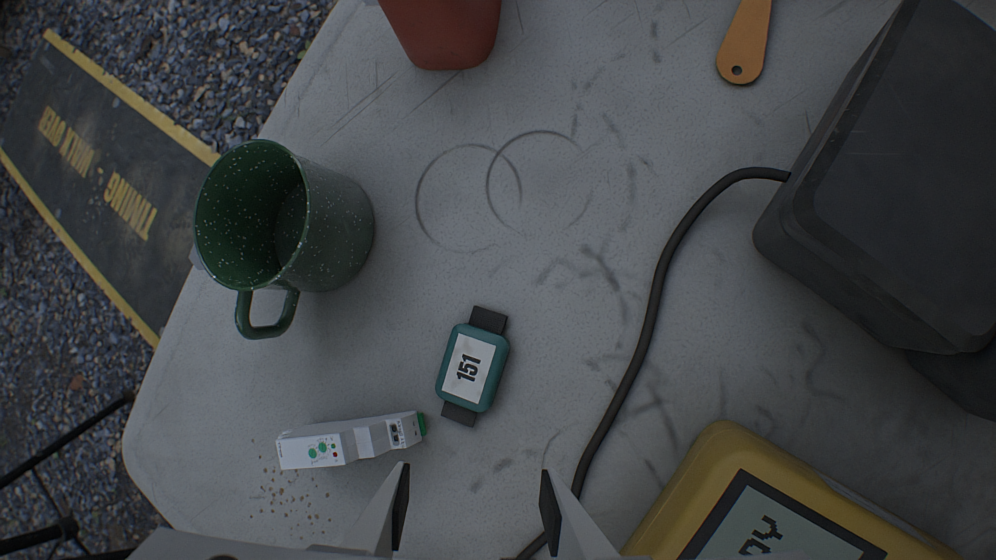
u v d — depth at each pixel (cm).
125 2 157.3
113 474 141.6
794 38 28.9
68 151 157.7
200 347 40.1
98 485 143.5
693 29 30.8
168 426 40.7
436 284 34.5
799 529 20.5
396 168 36.0
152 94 146.7
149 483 41.2
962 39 17.3
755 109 29.5
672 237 29.8
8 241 168.4
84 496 146.5
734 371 28.9
